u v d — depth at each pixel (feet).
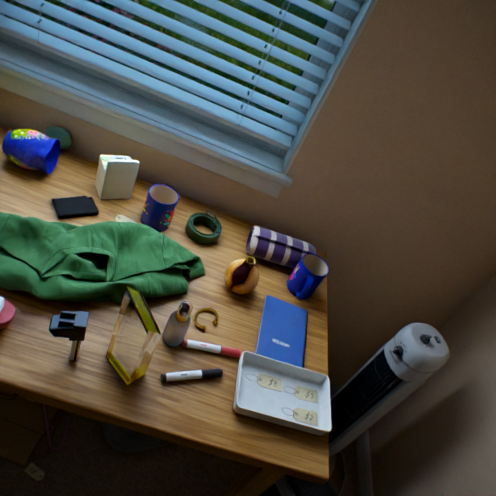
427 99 3.762
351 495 5.767
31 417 4.935
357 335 5.789
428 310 5.359
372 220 4.618
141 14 3.648
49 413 5.035
